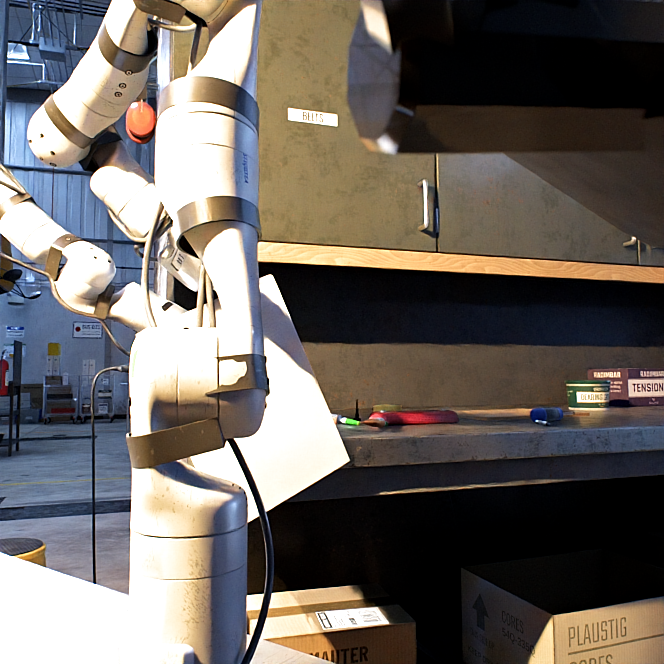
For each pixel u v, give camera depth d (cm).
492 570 167.1
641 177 11.3
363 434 100.4
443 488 102.3
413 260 151.6
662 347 213.7
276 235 141.1
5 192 97.2
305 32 146.9
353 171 148.3
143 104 175.3
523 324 196.2
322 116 146.7
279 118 143.3
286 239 141.8
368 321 179.2
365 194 148.9
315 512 168.9
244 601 49.5
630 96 9.2
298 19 146.6
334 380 174.6
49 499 490.4
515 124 8.9
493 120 8.7
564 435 107.1
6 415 760.8
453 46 8.0
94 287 96.6
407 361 182.3
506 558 186.9
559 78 8.7
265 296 89.2
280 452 88.5
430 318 185.7
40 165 1412.3
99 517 426.6
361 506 173.3
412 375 182.5
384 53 8.4
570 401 166.9
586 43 8.6
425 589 177.7
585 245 168.9
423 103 8.1
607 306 207.3
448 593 179.9
